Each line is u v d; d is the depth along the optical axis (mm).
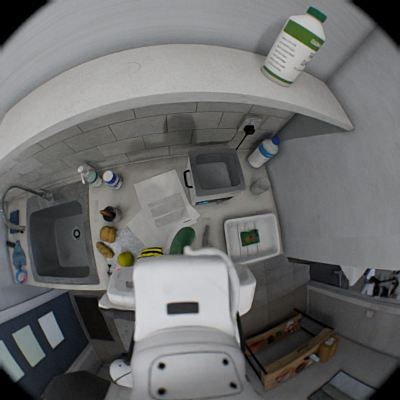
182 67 175
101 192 638
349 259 329
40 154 349
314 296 1466
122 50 172
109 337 1177
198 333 74
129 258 557
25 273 447
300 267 1679
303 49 108
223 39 190
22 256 457
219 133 590
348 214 338
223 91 174
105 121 367
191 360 54
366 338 447
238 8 103
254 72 199
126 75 159
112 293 134
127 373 221
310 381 466
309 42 90
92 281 556
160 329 76
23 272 430
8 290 361
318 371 535
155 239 638
